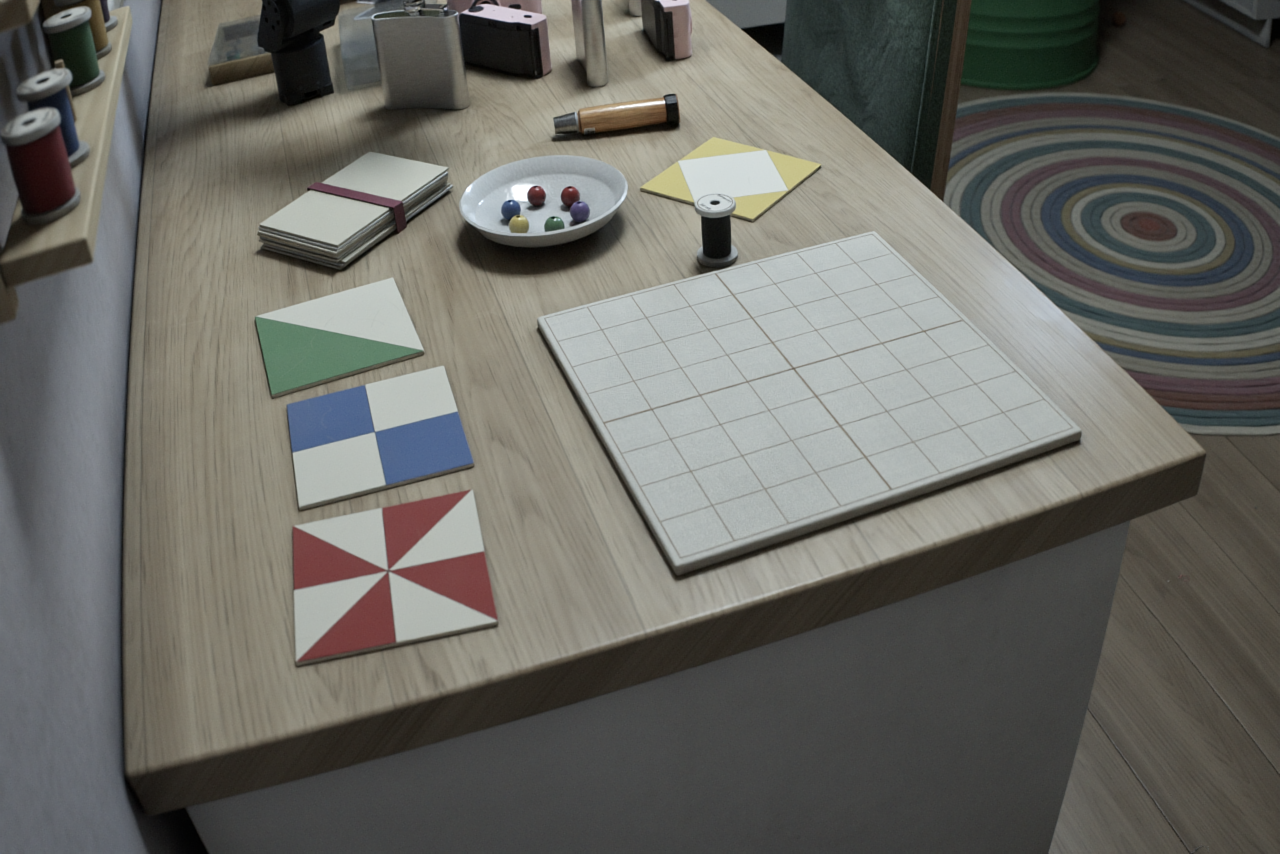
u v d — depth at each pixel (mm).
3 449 547
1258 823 1363
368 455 814
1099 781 1455
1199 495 1846
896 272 931
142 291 1024
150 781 623
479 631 687
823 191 1059
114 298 944
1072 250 2437
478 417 842
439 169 1099
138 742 634
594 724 730
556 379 870
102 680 636
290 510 780
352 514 768
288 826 699
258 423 857
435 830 738
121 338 941
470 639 682
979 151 2810
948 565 723
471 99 1281
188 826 750
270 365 909
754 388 830
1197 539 1770
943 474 746
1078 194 2622
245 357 926
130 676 673
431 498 775
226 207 1136
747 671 746
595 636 677
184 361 930
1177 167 2708
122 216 1060
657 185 1082
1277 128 2882
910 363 838
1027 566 781
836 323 883
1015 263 2412
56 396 681
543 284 971
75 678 582
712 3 2865
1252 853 1331
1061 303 2287
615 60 1334
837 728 805
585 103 1246
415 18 1217
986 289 920
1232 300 2265
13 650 491
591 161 1072
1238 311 2229
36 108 587
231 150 1242
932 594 764
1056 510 730
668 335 887
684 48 1316
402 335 925
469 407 852
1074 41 3059
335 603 707
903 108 1312
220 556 750
